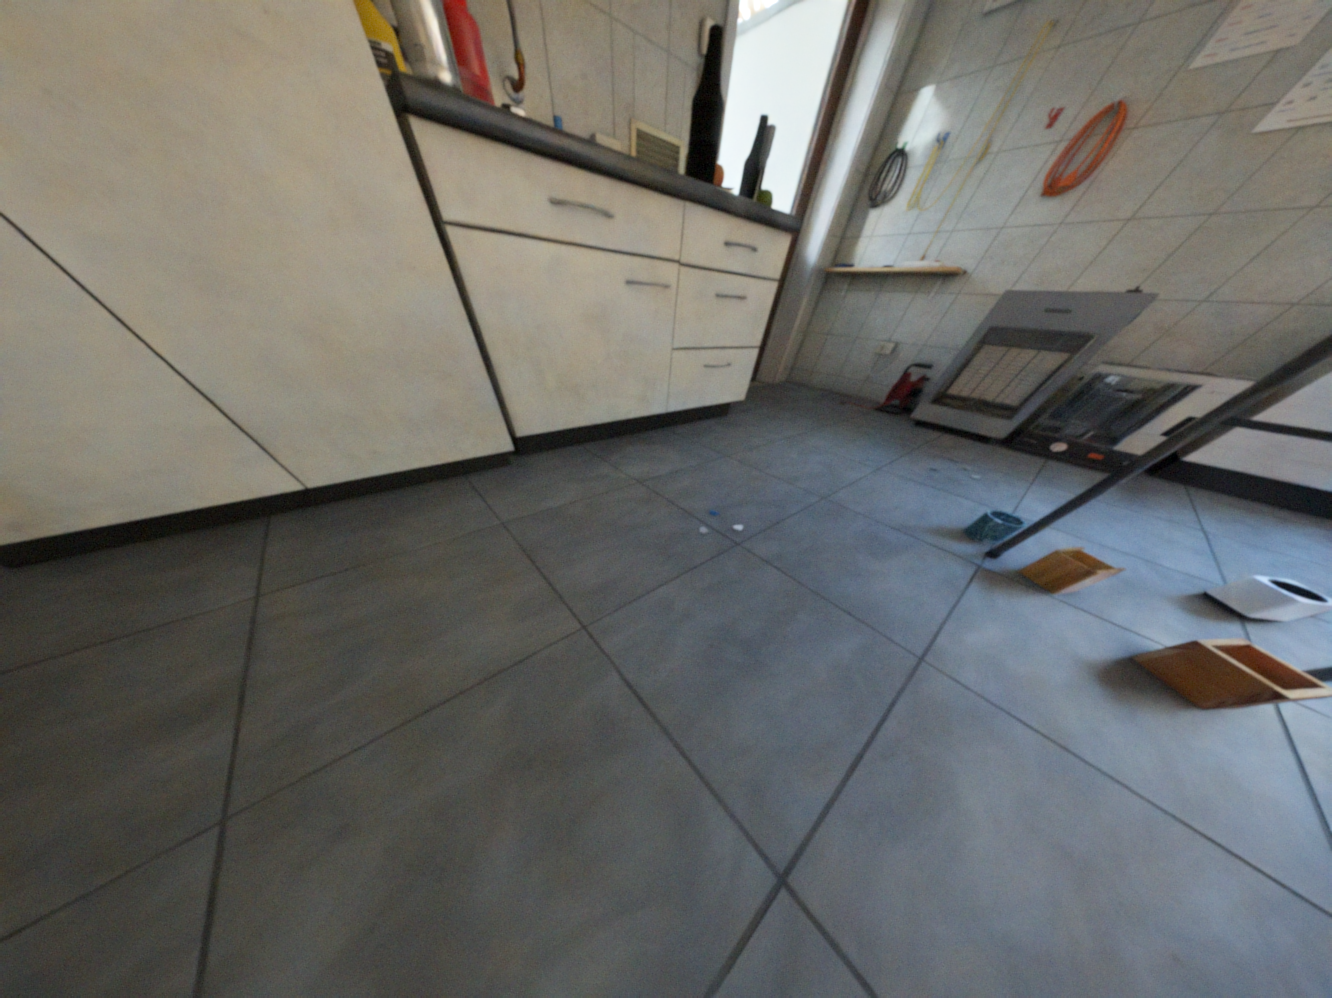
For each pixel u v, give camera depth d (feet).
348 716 1.355
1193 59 3.354
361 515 2.507
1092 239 4.255
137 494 1.829
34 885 0.941
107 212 1.287
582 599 1.956
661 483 3.267
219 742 1.252
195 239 1.434
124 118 1.197
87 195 1.246
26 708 1.304
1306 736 1.547
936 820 1.197
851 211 5.875
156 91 1.199
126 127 1.209
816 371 7.693
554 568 2.161
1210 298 3.872
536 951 0.903
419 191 1.717
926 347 6.006
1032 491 3.689
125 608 1.707
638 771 1.262
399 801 1.144
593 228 2.432
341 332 1.887
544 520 2.609
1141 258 4.070
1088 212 4.185
